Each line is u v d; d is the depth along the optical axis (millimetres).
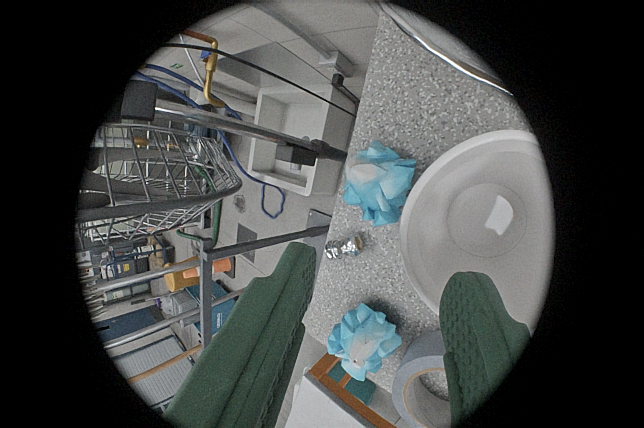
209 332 849
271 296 58
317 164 1060
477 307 60
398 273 221
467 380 54
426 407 194
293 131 1369
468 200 165
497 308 56
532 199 114
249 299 57
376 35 195
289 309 56
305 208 1456
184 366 3424
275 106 1323
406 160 166
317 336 305
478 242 165
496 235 156
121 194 290
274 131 445
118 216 118
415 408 188
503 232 152
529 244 122
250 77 1052
